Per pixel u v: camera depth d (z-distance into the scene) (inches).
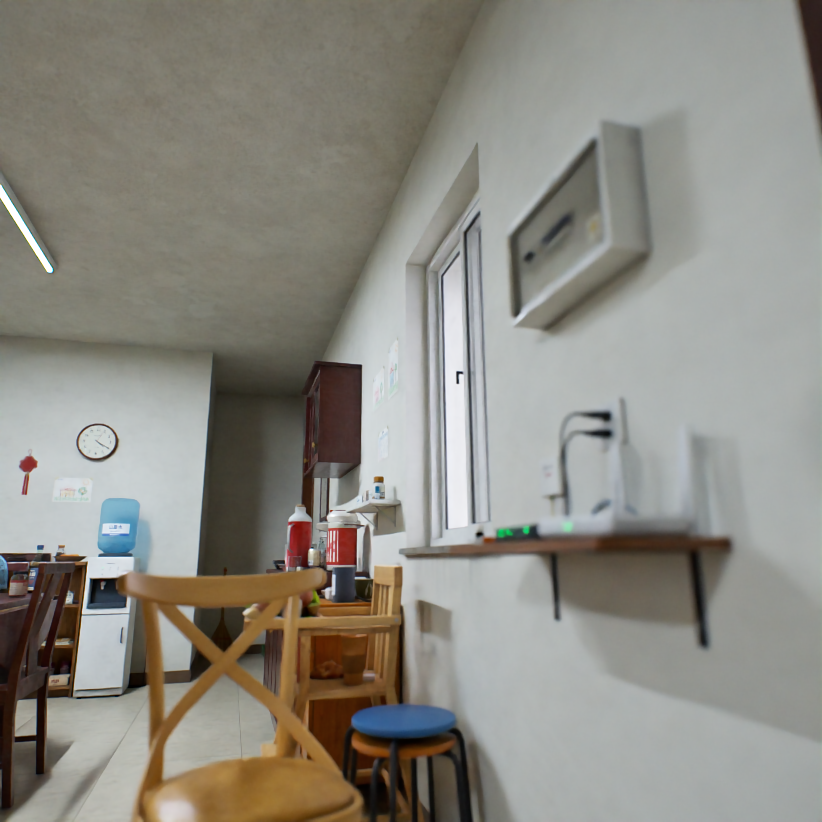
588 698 47.03
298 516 127.30
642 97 44.88
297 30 82.67
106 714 147.92
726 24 37.16
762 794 31.53
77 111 97.25
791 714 30.19
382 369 122.71
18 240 136.19
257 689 60.22
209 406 210.65
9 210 120.07
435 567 83.97
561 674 50.99
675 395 39.60
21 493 184.85
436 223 96.79
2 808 91.93
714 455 36.06
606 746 44.48
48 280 155.70
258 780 48.96
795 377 31.09
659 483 40.60
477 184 86.77
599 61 50.87
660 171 42.39
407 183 112.02
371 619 77.15
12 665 96.29
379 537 116.98
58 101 95.10
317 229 132.61
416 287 109.61
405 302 108.33
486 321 71.40
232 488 253.36
